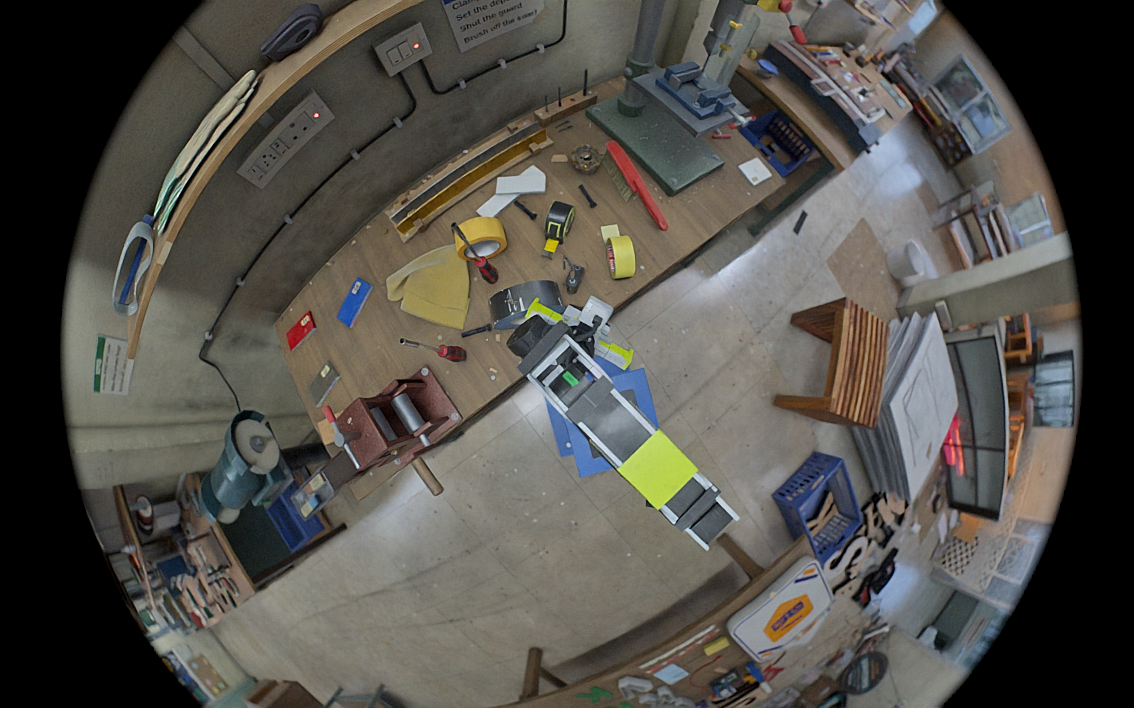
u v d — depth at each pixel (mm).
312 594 1348
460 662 1338
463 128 678
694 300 1529
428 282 690
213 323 481
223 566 552
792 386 1498
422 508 1434
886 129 810
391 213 714
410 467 1451
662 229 656
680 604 1395
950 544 1254
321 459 906
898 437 1054
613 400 377
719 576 1410
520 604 1393
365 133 490
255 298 581
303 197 498
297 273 663
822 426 1480
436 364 696
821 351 1515
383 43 299
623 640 1372
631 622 1385
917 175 1697
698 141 717
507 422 1476
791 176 1362
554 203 651
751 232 1560
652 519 1441
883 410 1130
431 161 714
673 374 1499
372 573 1389
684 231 726
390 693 1266
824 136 774
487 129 736
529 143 706
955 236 1371
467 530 1429
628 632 1378
